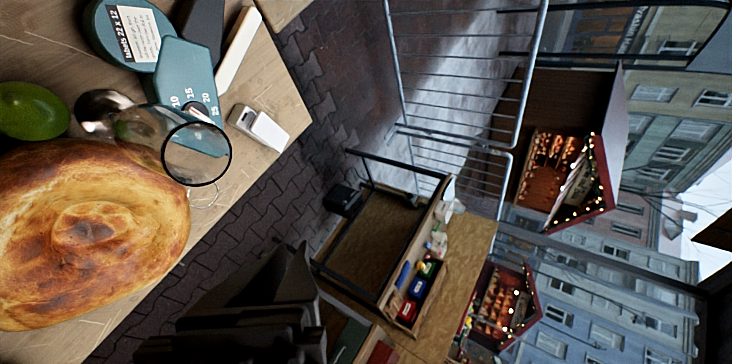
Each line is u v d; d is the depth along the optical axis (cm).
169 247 38.4
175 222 38.2
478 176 738.6
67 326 35.0
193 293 146.1
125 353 126.9
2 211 24.5
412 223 217.3
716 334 134.8
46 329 33.4
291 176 179.7
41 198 26.7
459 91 406.3
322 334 11.3
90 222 32.7
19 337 31.6
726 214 113.2
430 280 179.9
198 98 35.7
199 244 140.8
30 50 26.4
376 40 210.6
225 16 39.3
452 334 163.1
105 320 38.2
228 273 160.9
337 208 204.4
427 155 373.6
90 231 32.9
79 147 28.5
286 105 52.5
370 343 127.9
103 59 30.6
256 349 11.1
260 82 46.7
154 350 11.5
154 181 34.0
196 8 33.2
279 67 48.9
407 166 189.6
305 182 192.2
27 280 27.6
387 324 176.1
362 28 193.8
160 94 32.3
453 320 167.5
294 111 54.6
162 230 37.6
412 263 159.8
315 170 197.3
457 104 416.0
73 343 36.1
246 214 159.3
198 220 44.9
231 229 153.9
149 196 34.5
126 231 35.3
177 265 134.5
